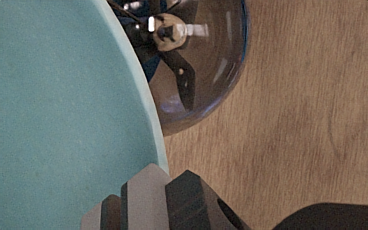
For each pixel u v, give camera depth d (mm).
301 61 336
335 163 360
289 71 334
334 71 347
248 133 330
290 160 346
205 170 324
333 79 348
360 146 366
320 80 344
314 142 351
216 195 111
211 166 325
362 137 365
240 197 336
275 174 343
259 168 338
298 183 351
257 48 323
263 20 321
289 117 340
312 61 339
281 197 348
